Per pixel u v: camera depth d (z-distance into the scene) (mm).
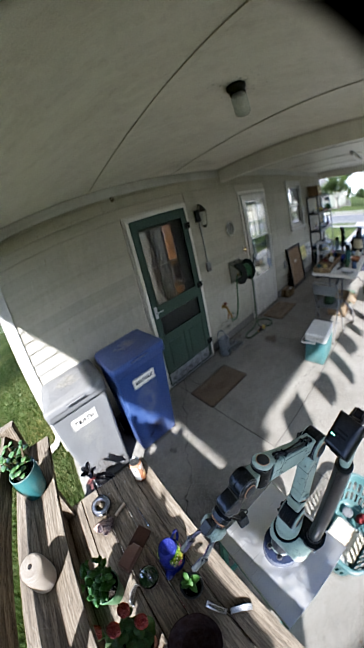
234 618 453
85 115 815
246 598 491
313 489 1299
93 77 585
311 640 575
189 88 816
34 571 343
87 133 984
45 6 244
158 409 2268
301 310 3572
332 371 2138
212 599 528
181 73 679
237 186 3191
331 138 1403
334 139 1382
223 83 797
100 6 299
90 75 568
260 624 408
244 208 3306
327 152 2435
